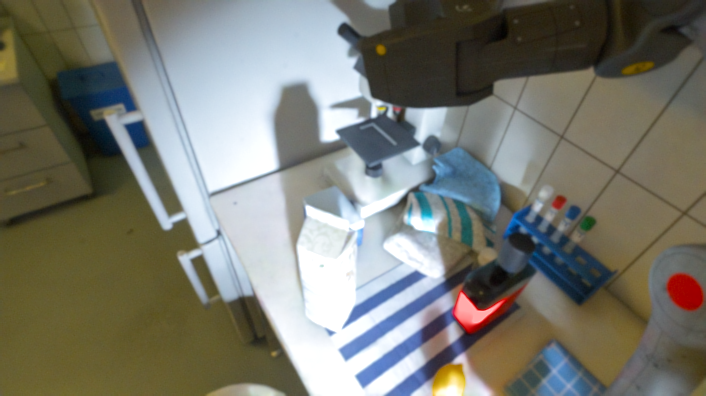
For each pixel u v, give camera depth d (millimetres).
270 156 937
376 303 719
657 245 666
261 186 918
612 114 646
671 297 265
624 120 634
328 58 851
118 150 2254
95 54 2147
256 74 773
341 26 642
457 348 668
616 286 764
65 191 1872
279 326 674
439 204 827
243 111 811
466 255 815
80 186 1900
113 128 713
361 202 836
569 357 654
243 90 779
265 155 925
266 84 801
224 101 770
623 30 312
